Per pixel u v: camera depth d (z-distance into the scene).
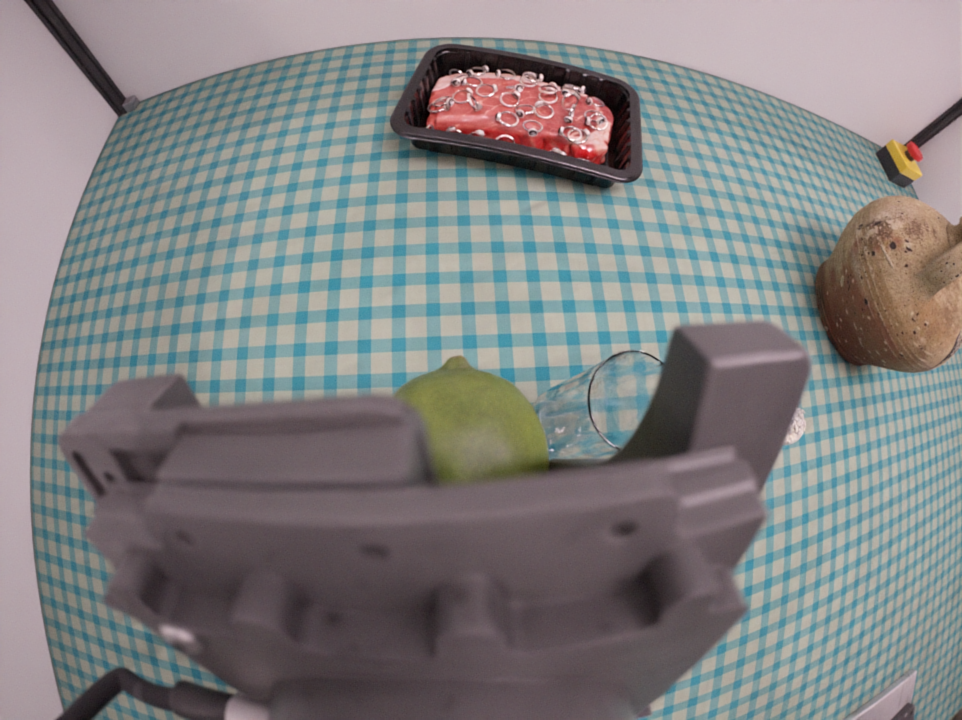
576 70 0.357
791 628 0.283
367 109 0.376
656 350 0.336
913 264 0.214
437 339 0.326
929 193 0.429
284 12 0.328
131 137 0.363
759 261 0.367
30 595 0.219
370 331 0.324
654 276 0.351
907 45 0.259
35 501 0.256
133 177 0.348
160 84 0.367
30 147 0.233
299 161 0.357
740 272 0.362
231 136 0.363
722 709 0.262
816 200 0.404
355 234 0.342
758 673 0.272
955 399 0.362
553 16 0.380
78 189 0.330
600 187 0.369
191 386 0.303
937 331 0.211
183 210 0.340
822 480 0.320
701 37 0.378
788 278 0.367
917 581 0.295
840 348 0.345
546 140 0.357
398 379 0.317
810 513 0.312
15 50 0.168
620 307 0.342
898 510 0.317
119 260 0.324
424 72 0.342
